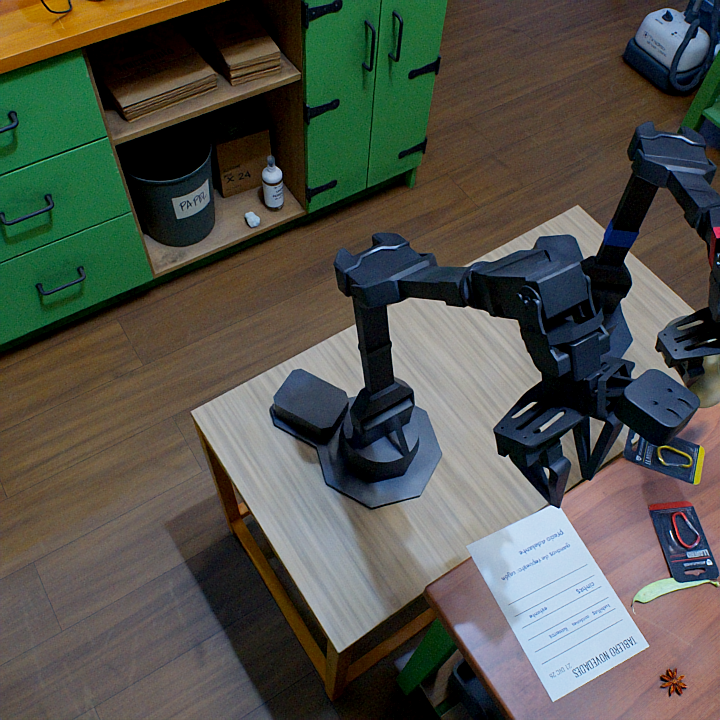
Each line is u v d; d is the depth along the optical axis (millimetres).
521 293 573
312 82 1808
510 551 947
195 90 1711
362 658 1508
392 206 2388
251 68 1743
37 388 1959
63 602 1664
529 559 942
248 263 2229
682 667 879
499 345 1325
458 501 1158
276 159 2225
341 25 1723
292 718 1560
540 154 2555
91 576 1700
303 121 1919
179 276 2188
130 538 1753
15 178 1541
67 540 1742
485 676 865
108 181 1687
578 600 917
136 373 1999
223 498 1516
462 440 1217
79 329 2068
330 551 1104
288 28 1744
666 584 928
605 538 963
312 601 1064
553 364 568
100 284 1930
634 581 934
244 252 2251
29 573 1695
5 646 1605
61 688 1566
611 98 2741
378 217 2359
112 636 1631
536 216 2394
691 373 826
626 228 1128
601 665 876
